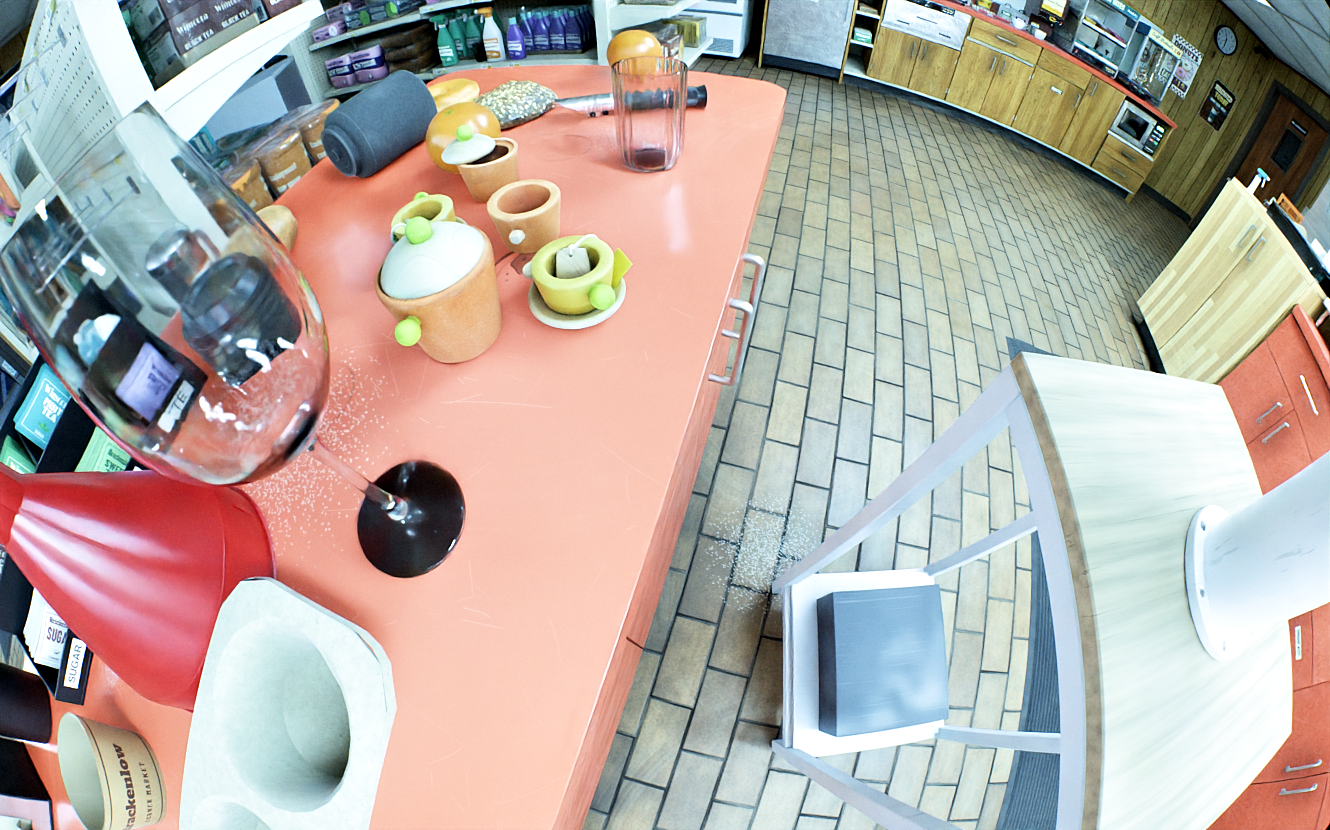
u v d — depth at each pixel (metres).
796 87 2.615
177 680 0.126
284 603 0.158
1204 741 0.106
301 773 0.140
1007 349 1.416
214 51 0.268
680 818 0.756
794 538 1.093
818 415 1.272
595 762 0.526
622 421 0.263
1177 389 0.253
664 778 0.807
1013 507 1.109
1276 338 0.614
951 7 1.884
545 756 0.172
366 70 1.697
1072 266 1.731
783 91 0.531
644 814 0.761
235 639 0.146
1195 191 2.171
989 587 0.997
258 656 0.157
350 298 0.322
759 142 0.438
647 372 0.280
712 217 0.361
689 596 1.025
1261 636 0.127
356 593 0.207
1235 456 0.214
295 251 0.366
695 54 1.735
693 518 1.123
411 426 0.261
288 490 0.236
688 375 0.279
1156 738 0.122
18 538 0.059
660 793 0.788
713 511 1.132
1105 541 0.193
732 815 0.757
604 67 0.581
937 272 1.611
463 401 0.270
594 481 0.244
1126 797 0.108
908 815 0.303
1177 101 1.683
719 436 1.239
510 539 0.227
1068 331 1.484
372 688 0.144
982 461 1.189
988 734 0.557
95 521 0.105
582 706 0.185
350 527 0.227
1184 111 1.699
